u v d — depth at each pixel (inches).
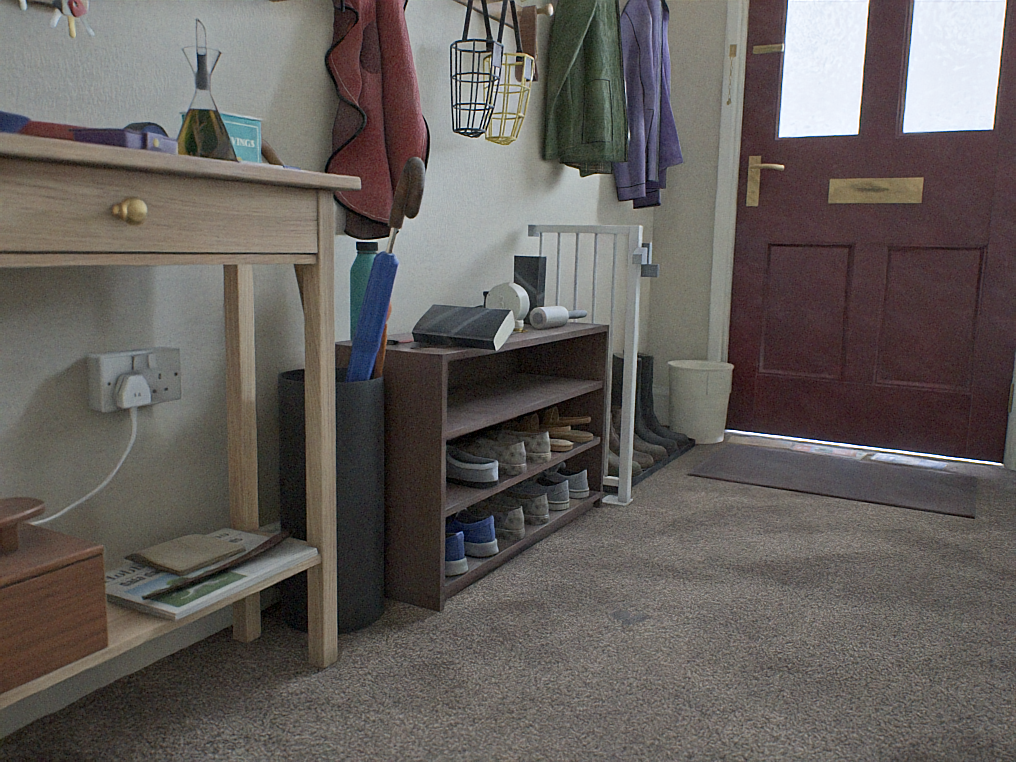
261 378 62.78
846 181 118.29
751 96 123.16
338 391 58.11
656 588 70.42
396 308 76.47
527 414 94.55
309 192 50.65
